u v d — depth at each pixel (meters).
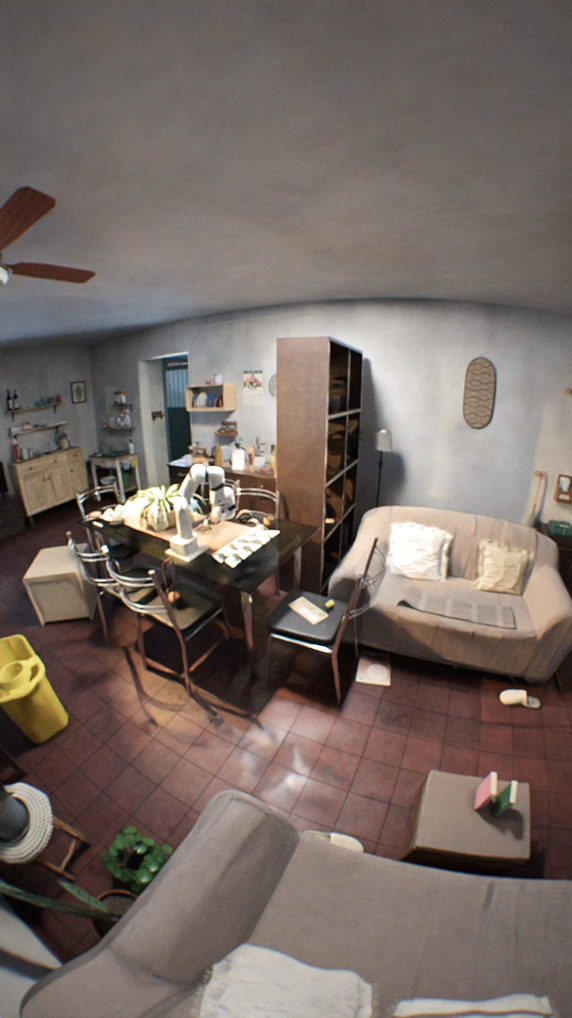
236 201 1.009
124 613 2.278
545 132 0.382
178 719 1.485
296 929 0.411
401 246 1.426
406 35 0.215
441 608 1.747
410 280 1.980
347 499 3.163
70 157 0.509
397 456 2.975
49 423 3.917
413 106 0.440
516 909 0.355
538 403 2.289
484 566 1.937
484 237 1.134
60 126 0.367
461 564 2.066
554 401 2.219
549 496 2.475
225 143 0.629
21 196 0.446
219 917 0.380
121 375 4.108
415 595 1.866
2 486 3.244
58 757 1.101
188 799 1.068
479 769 1.169
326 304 2.752
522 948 0.238
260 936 0.385
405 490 3.047
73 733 1.259
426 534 2.111
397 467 3.009
